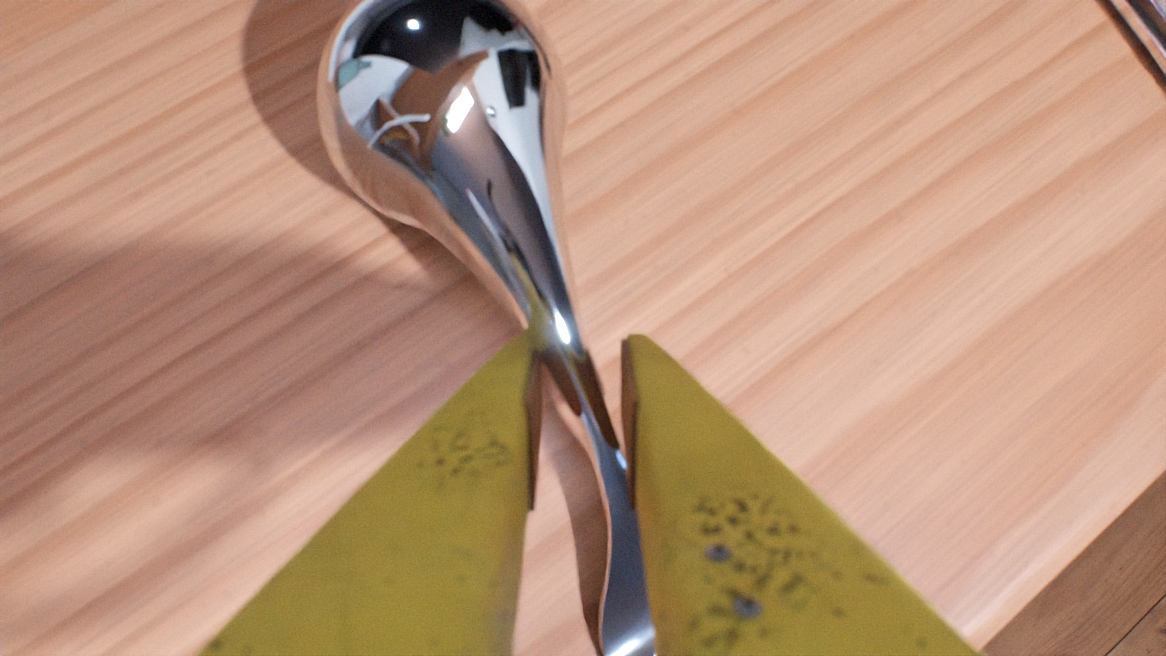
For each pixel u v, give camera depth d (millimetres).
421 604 74
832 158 189
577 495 166
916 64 197
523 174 135
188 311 165
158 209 168
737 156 187
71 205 167
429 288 172
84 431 158
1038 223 192
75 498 155
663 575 87
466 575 79
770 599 75
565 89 150
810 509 90
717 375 175
